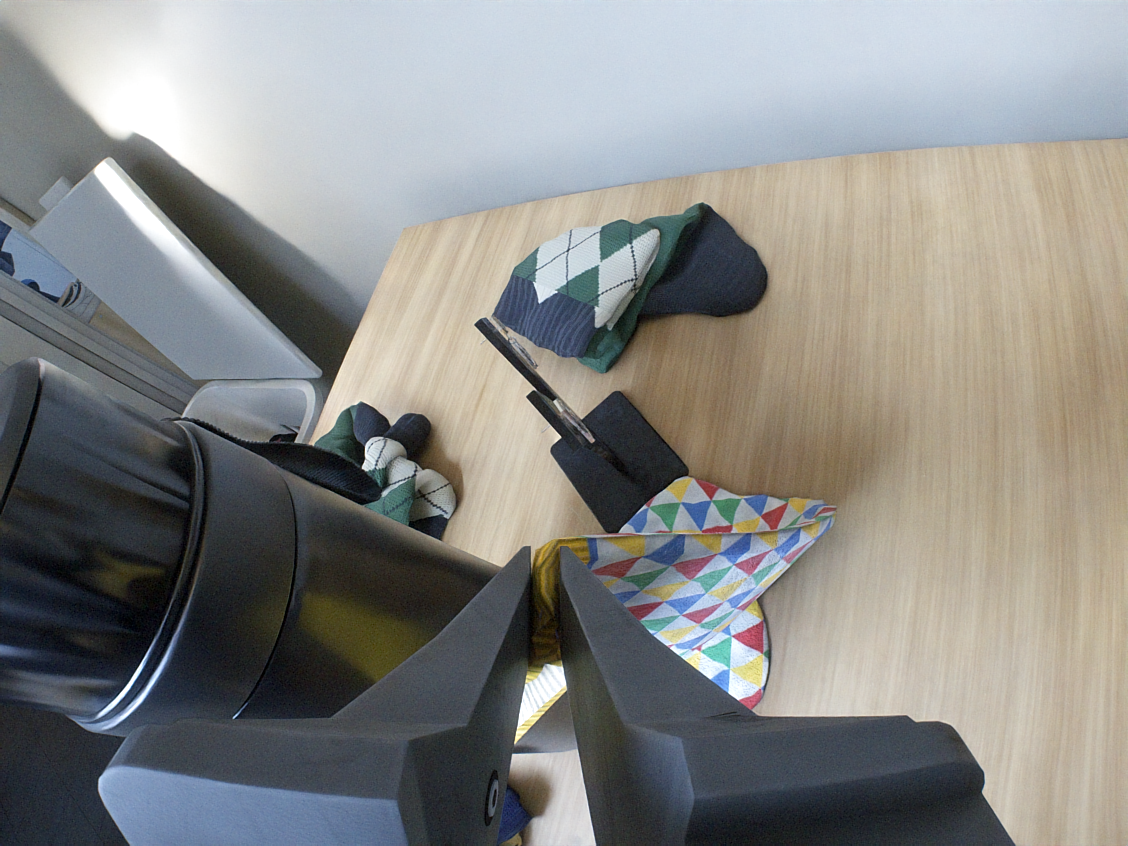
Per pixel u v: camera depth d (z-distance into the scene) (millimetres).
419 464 376
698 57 326
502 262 425
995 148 279
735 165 397
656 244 324
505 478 339
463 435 369
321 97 426
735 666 232
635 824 63
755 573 182
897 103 311
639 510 273
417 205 531
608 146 412
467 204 513
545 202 434
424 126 435
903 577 222
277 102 439
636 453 299
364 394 435
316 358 984
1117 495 191
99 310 1682
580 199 416
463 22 340
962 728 187
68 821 1540
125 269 680
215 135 492
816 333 287
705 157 398
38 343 1414
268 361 758
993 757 177
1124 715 161
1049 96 267
